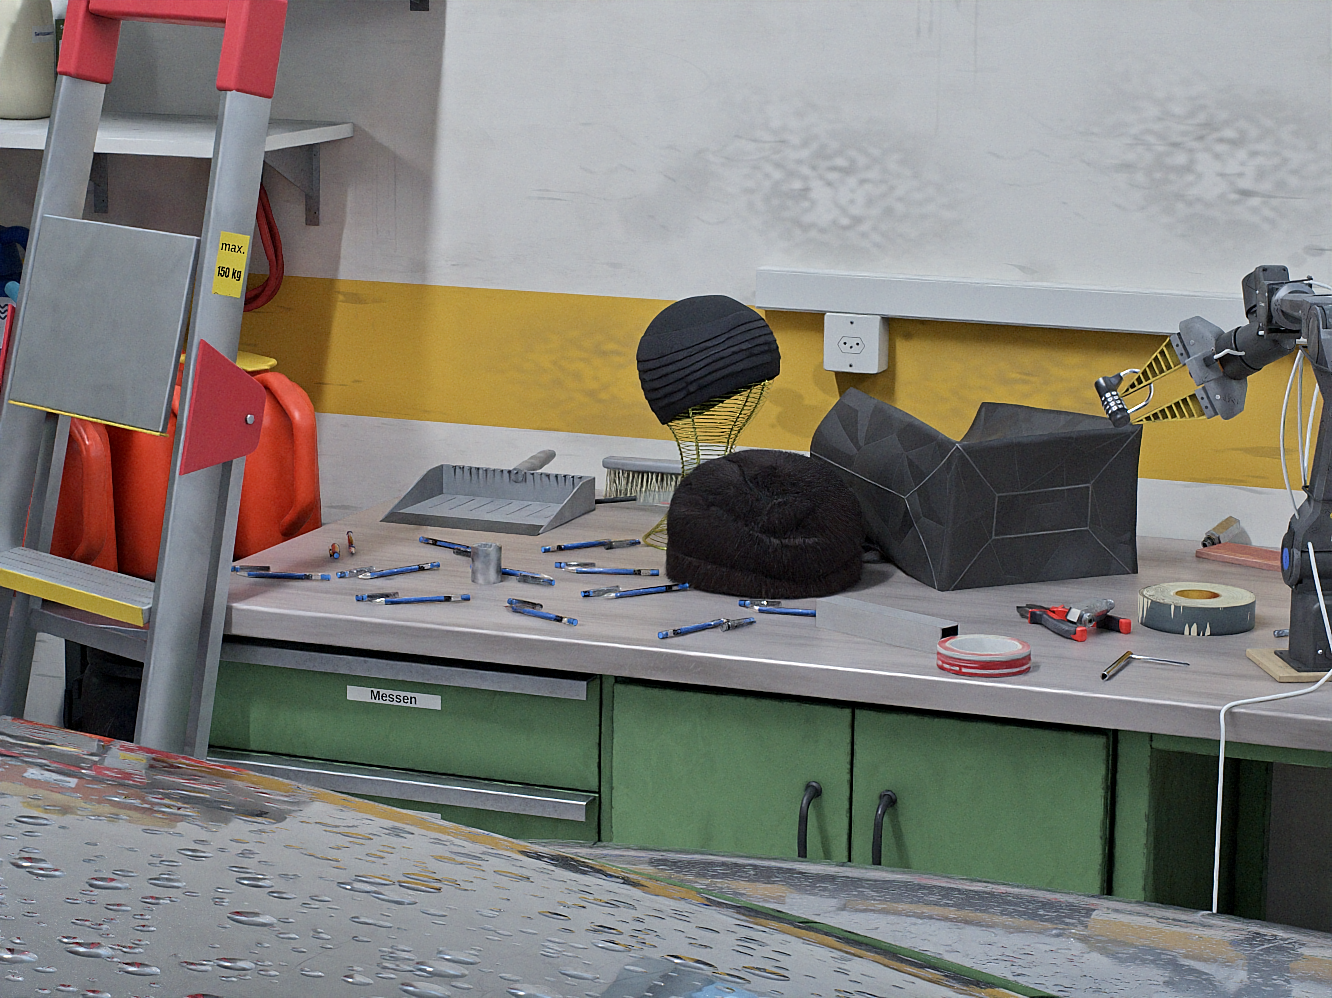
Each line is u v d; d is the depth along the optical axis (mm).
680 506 4300
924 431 4310
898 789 3920
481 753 4132
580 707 4072
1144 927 2196
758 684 3927
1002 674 3847
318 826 666
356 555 4465
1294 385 4563
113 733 4904
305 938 570
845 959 652
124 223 5179
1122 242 4615
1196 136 4552
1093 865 3849
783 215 4787
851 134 4729
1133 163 4590
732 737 3986
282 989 540
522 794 4087
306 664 4161
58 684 5371
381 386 5068
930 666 3895
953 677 3844
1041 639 4037
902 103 4694
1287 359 4560
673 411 4485
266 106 4112
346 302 5064
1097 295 4600
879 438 4392
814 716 3943
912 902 2205
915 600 4240
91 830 620
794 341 4814
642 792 4041
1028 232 4661
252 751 4257
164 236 4136
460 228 4974
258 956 555
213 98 5085
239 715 4248
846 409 4483
